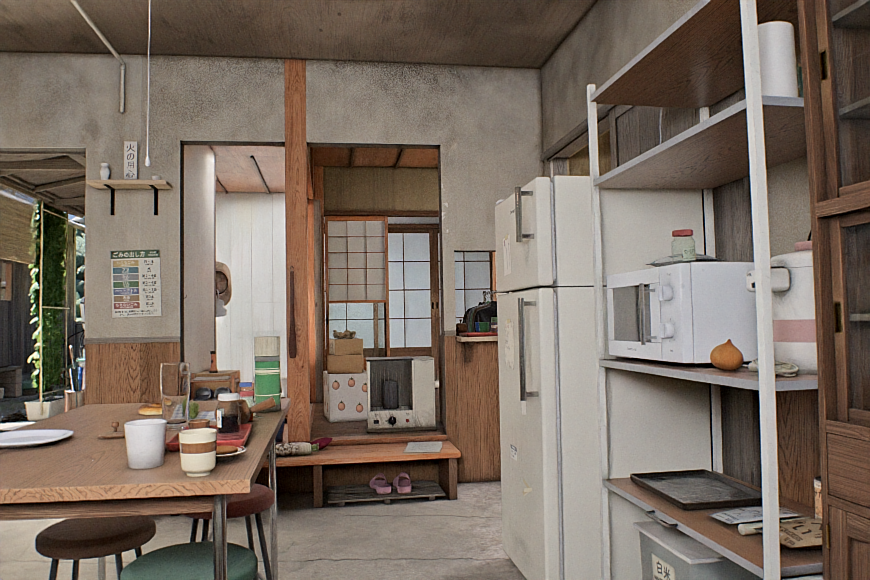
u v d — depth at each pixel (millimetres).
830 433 1242
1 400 8887
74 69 3746
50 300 7145
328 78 3976
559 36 3702
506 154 4129
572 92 3650
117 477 1200
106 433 1623
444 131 4073
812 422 1847
